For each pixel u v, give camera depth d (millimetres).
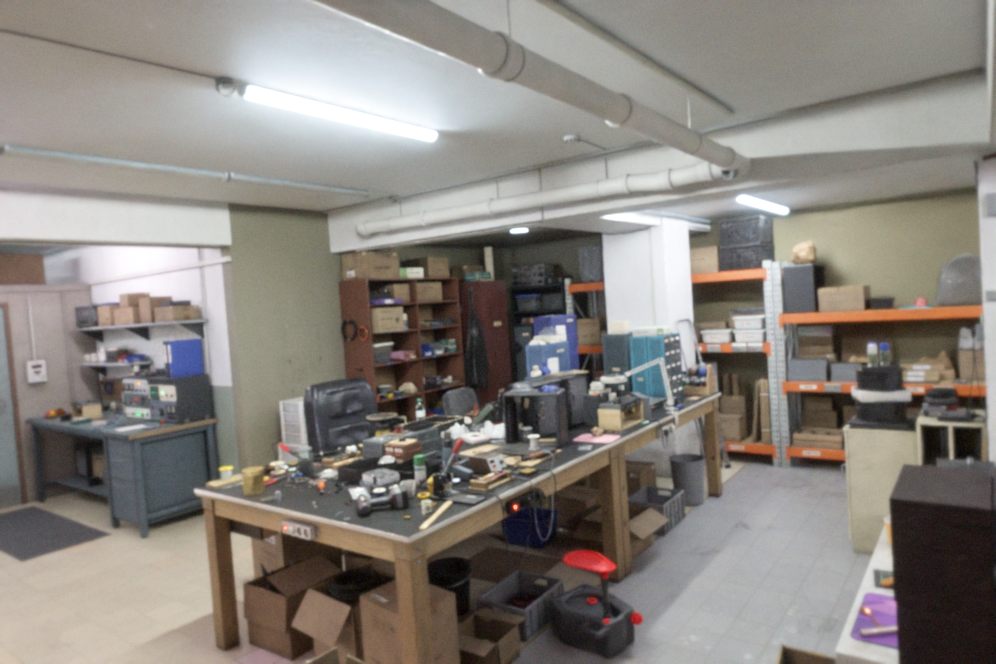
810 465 6031
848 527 4467
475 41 1774
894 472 3898
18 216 4249
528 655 3134
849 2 2338
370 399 4740
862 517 4019
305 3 2065
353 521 2677
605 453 3776
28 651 3515
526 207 4715
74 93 2707
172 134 3386
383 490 2942
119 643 3534
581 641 3144
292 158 4077
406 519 2656
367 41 2388
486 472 3242
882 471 3935
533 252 8230
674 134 2917
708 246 6898
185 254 5891
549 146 4230
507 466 3391
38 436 6573
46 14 2021
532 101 3246
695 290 7016
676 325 5910
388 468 3297
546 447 3615
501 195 5029
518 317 7920
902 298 5881
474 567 4206
